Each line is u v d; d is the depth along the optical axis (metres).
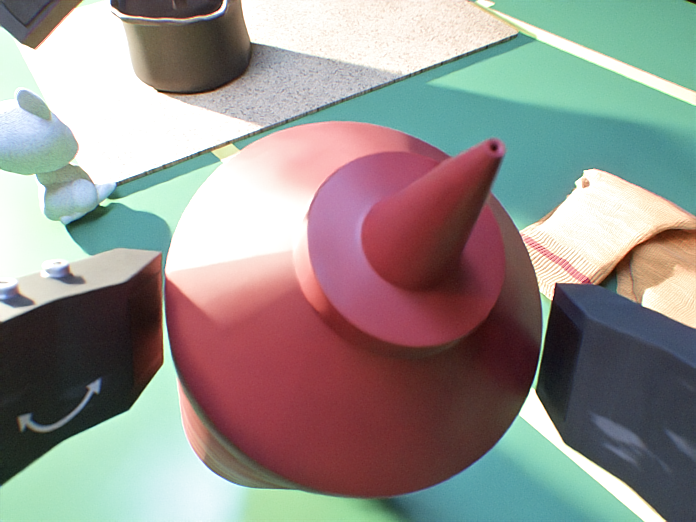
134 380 0.112
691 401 0.087
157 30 0.528
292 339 0.101
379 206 0.095
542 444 0.334
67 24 0.681
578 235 0.409
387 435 0.105
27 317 0.089
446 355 0.103
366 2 0.693
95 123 0.548
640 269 0.391
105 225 0.463
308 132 0.127
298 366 0.101
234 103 0.562
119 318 0.105
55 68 0.616
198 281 0.110
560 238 0.413
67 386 0.099
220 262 0.108
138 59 0.563
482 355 0.109
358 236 0.097
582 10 0.673
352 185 0.100
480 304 0.098
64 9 0.135
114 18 0.687
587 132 0.523
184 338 0.109
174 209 0.473
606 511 0.308
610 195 0.406
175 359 0.110
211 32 0.541
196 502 0.318
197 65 0.554
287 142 0.124
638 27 0.643
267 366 0.103
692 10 0.665
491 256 0.101
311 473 0.106
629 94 0.559
